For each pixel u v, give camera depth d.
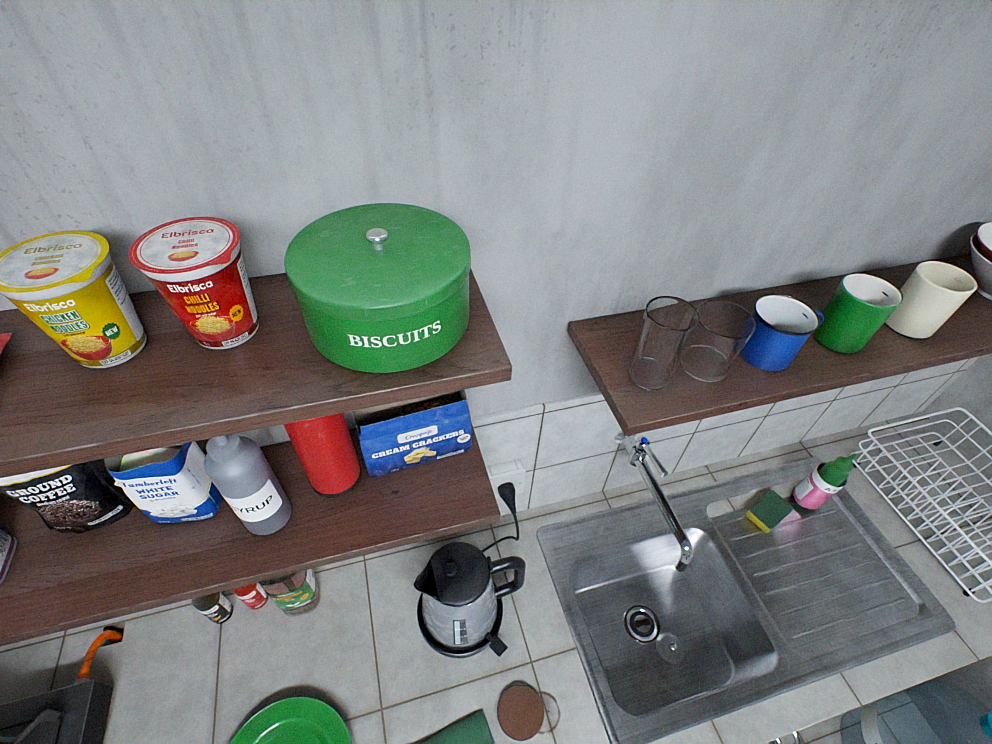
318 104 0.494
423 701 0.972
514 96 0.540
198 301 0.465
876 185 0.785
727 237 0.778
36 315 0.435
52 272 0.428
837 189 0.768
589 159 0.618
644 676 1.174
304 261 0.479
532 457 1.075
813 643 1.068
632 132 0.607
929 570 1.178
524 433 0.999
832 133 0.690
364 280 0.462
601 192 0.656
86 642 1.021
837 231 0.837
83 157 0.473
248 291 0.507
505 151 0.581
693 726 0.959
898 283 0.909
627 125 0.599
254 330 0.534
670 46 0.547
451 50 0.492
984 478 1.327
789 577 1.161
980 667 1.481
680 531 0.958
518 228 0.661
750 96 0.616
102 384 0.485
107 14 0.407
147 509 0.691
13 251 0.446
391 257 0.486
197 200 0.528
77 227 0.515
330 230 0.515
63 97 0.437
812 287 0.893
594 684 0.997
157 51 0.432
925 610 1.116
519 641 1.048
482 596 0.907
